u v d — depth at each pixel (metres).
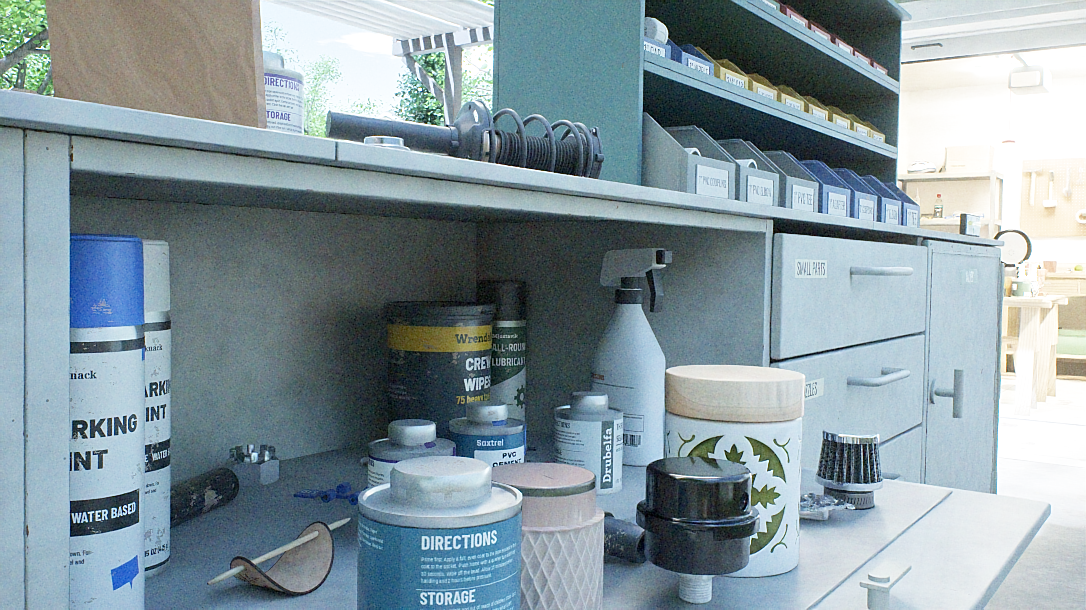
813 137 1.812
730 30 1.590
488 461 0.834
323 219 1.096
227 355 0.996
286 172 0.522
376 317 1.170
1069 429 5.517
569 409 0.958
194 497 0.797
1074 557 3.050
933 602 0.636
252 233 1.016
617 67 1.216
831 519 0.829
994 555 0.743
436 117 35.721
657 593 0.635
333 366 1.116
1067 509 3.663
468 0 2.647
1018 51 4.805
